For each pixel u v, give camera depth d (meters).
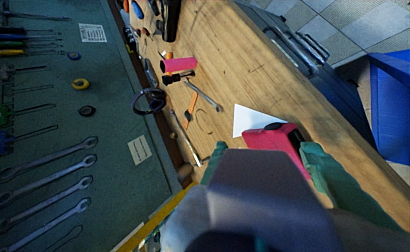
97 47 0.804
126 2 0.694
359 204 0.054
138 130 0.650
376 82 0.484
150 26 0.504
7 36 0.594
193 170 0.571
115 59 0.815
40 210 0.399
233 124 0.251
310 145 0.107
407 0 0.449
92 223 0.430
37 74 0.587
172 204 0.564
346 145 0.121
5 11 0.652
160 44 0.468
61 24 0.778
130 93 0.737
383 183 0.109
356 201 0.056
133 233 0.470
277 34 0.247
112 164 0.534
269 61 0.159
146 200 0.521
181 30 0.315
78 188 0.445
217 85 0.258
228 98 0.242
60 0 0.872
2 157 0.421
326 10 0.613
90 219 0.433
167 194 0.562
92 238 0.414
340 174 0.075
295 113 0.151
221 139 0.303
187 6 0.267
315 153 0.102
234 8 0.190
